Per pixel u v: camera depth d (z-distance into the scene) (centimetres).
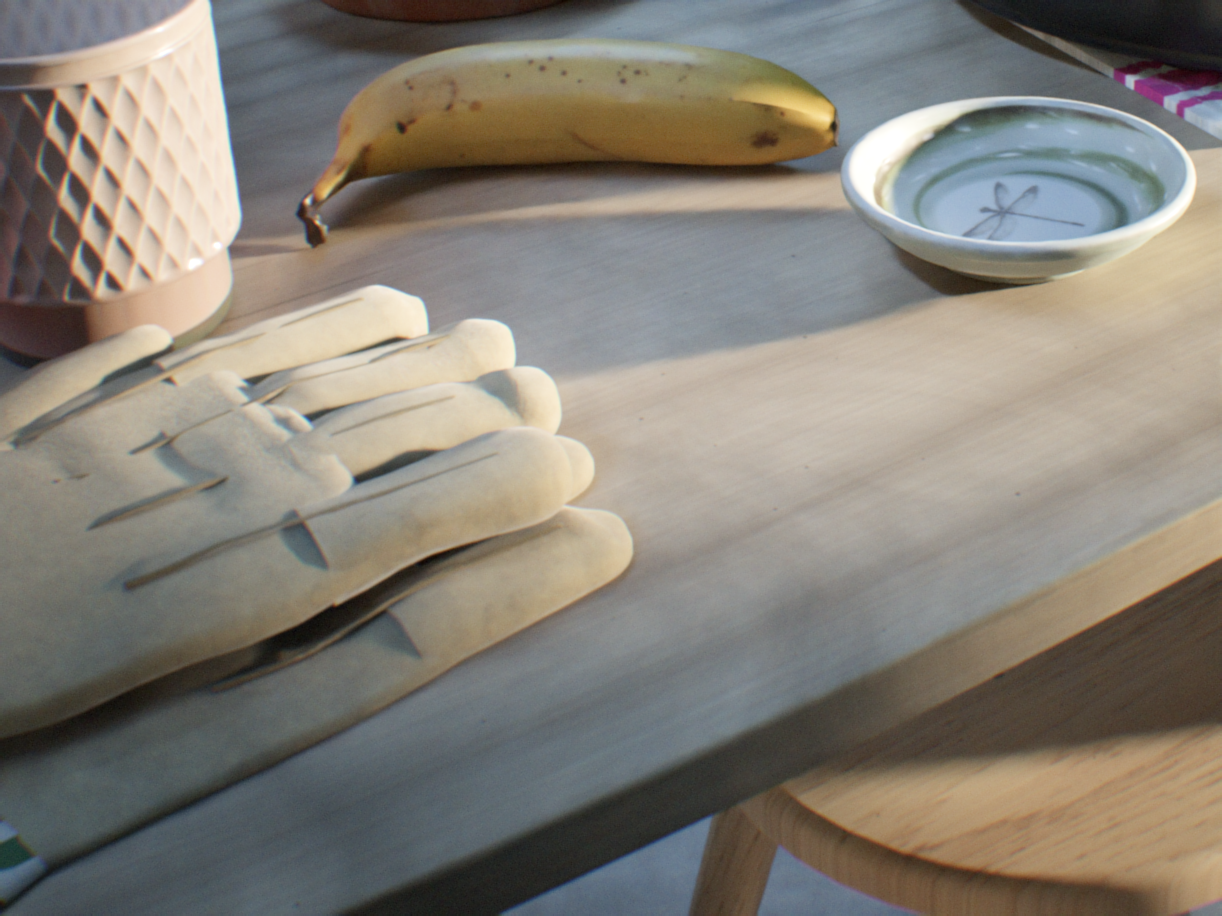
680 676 41.7
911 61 70.8
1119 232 54.2
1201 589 91.7
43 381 47.1
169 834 36.8
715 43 72.5
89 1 55.4
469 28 74.0
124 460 44.0
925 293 56.2
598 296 56.2
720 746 39.9
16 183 49.2
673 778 39.2
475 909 37.1
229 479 43.5
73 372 47.4
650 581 44.6
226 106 68.0
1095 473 48.3
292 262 58.0
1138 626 89.5
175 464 44.2
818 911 132.6
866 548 45.7
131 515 42.2
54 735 38.6
